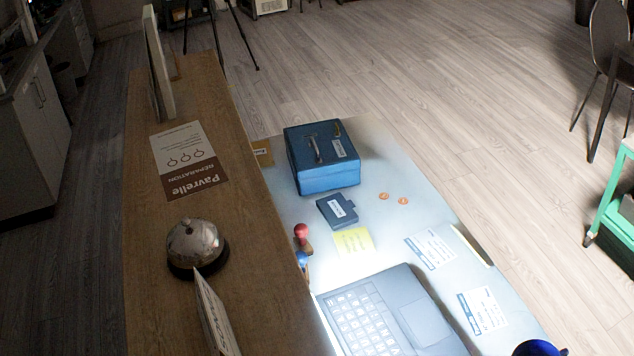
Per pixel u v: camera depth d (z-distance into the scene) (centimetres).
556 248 181.4
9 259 205.1
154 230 62.6
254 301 51.9
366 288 87.4
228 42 398.8
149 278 55.6
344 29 397.2
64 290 187.7
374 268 93.3
